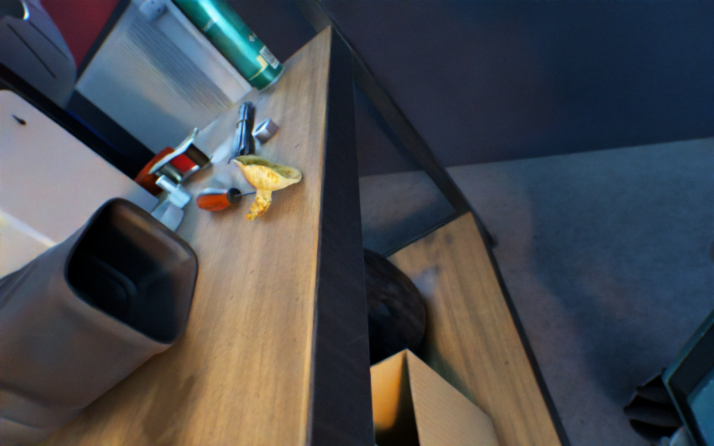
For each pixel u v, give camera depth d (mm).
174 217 565
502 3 941
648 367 761
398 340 823
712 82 875
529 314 965
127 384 360
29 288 324
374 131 1550
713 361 449
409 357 572
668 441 594
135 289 468
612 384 778
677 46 850
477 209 1288
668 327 782
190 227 528
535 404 689
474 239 1004
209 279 393
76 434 358
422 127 1406
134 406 328
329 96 539
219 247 428
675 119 973
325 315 277
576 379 820
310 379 235
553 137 1180
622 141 1085
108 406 355
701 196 898
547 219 1103
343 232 366
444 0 1000
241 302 329
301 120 526
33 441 353
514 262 1081
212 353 308
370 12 1128
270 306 300
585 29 903
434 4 1021
